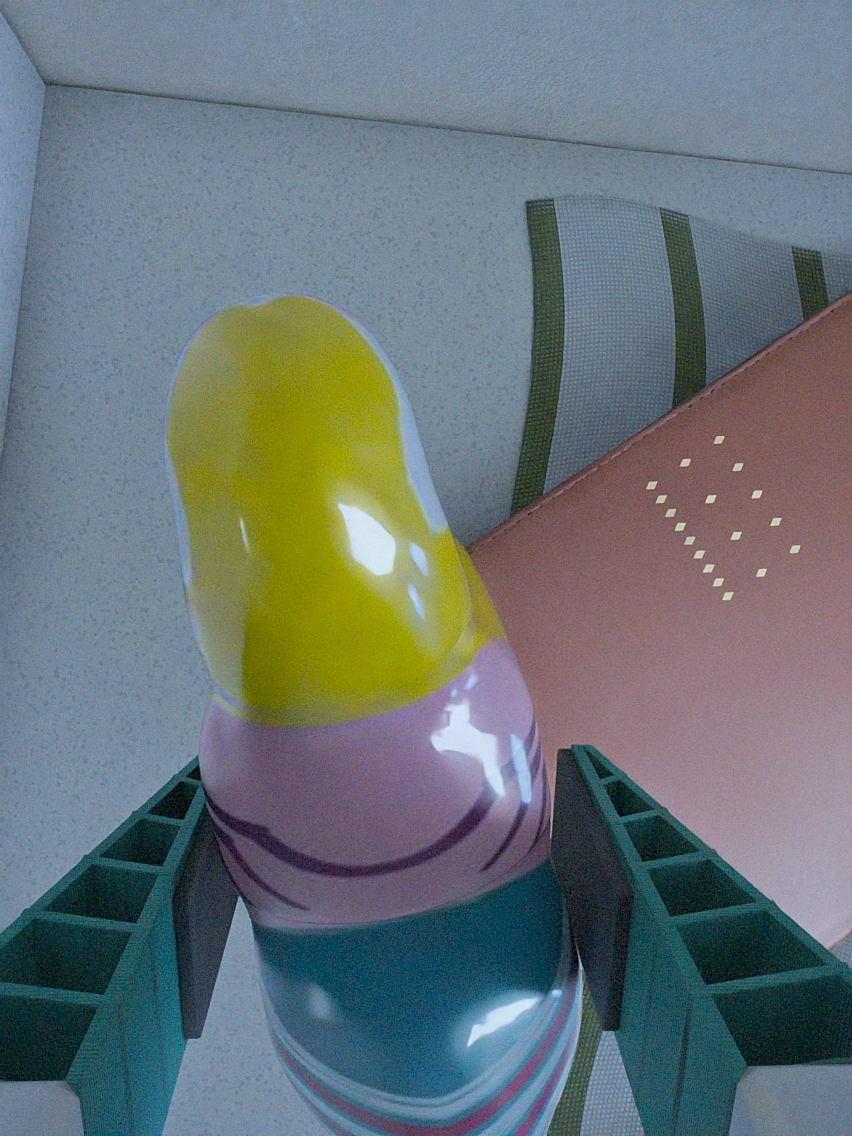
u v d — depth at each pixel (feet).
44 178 0.896
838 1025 0.242
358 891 0.287
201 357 0.232
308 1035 0.309
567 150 0.935
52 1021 0.227
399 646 0.249
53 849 0.847
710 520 0.784
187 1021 0.293
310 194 0.913
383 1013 0.302
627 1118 0.860
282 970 0.314
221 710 0.287
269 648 0.242
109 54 0.856
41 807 0.850
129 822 0.313
